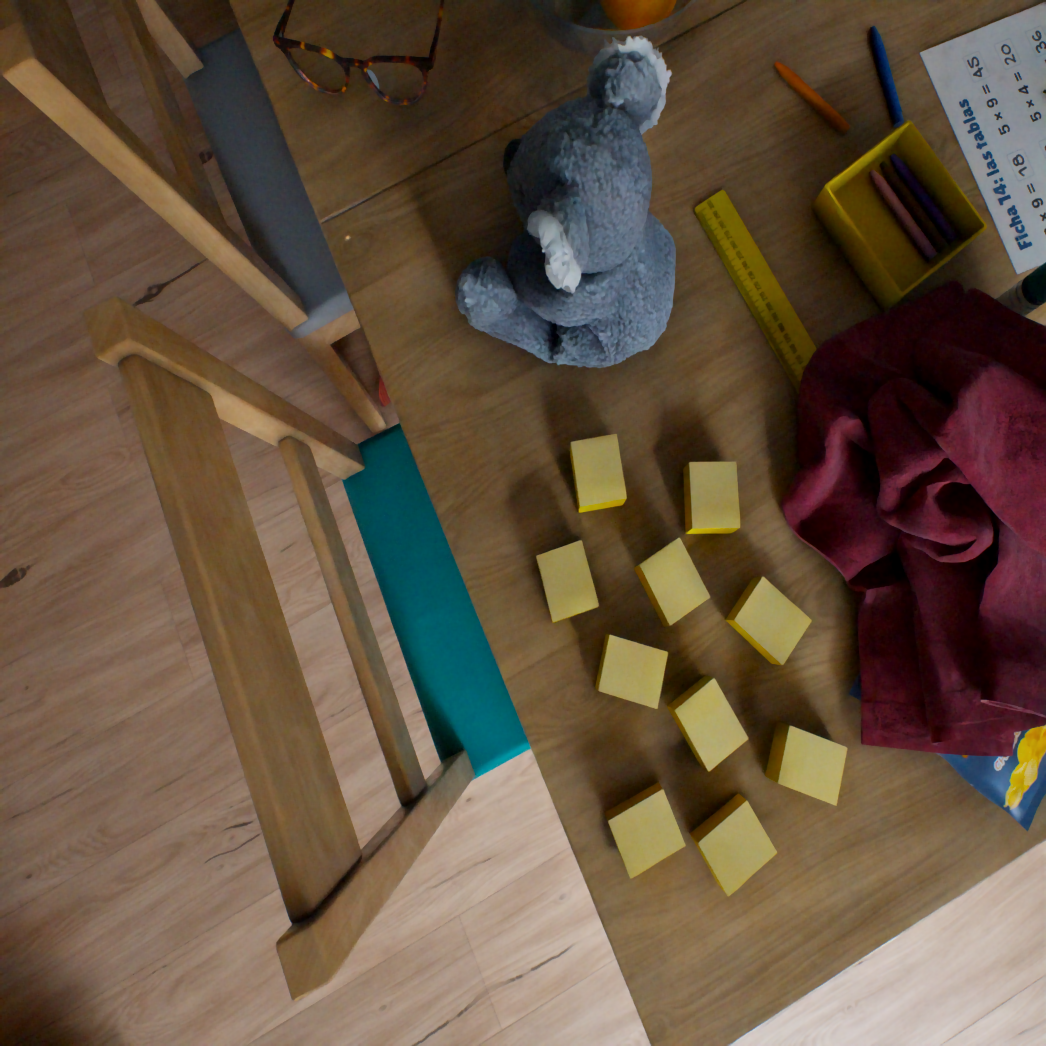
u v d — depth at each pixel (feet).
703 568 1.811
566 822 1.720
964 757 1.639
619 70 1.335
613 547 1.820
